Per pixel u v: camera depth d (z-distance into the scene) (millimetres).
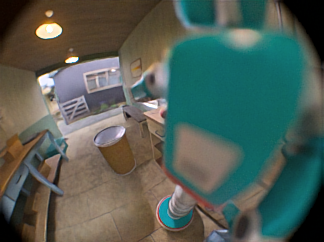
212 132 81
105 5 469
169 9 576
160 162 1214
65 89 2755
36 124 1089
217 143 77
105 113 3888
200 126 91
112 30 1118
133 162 1253
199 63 66
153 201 818
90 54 1892
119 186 1000
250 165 53
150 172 1189
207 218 543
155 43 1053
